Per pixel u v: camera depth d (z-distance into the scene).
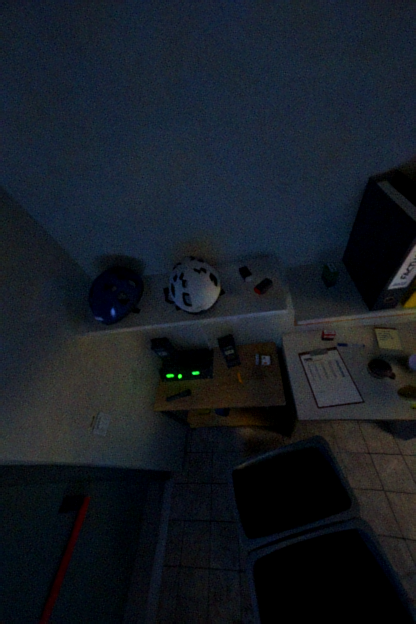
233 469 1.054
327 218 0.790
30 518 0.849
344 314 0.771
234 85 0.537
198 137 0.609
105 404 1.027
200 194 0.724
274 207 0.757
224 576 1.479
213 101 0.556
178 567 1.543
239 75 0.525
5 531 0.782
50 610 0.844
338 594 1.107
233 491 1.006
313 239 0.858
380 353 1.217
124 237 0.854
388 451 1.672
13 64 0.533
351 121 0.589
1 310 0.670
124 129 0.600
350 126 0.597
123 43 0.498
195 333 1.418
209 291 0.745
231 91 0.544
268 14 0.471
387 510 1.509
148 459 1.331
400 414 1.039
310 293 0.855
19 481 0.793
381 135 0.614
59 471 0.924
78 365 0.903
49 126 0.604
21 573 0.827
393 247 0.604
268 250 0.898
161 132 0.602
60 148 0.638
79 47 0.507
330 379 1.179
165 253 0.912
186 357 1.535
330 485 1.169
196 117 0.578
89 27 0.488
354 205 0.756
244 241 0.864
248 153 0.636
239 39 0.491
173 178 0.687
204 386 1.404
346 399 1.108
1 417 0.646
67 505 0.945
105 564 1.169
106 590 1.172
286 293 1.107
